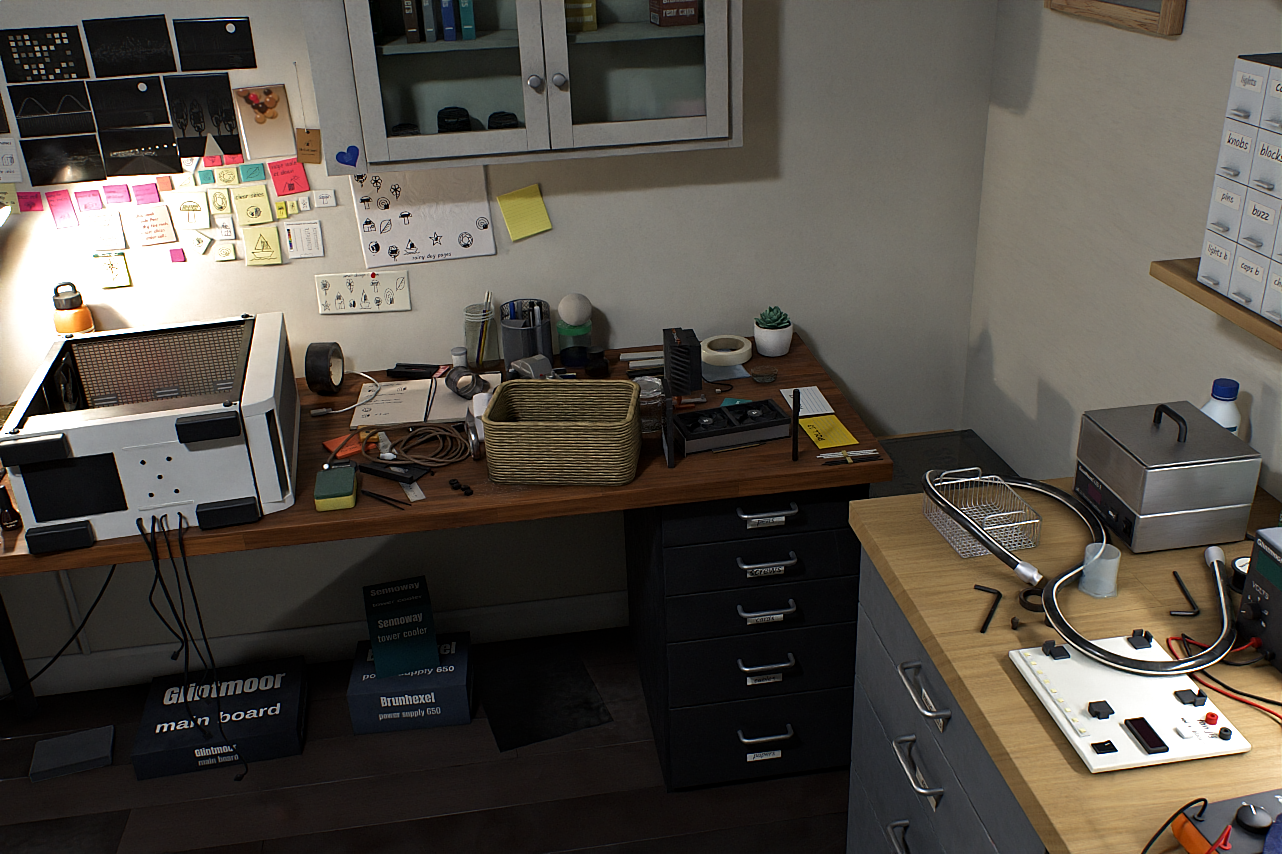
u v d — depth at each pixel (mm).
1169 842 1107
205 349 2280
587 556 2826
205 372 2298
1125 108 1970
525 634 2879
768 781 2402
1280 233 1347
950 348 2730
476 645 2864
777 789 2380
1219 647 1327
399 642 2559
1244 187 1402
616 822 2315
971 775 1371
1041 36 2236
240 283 2422
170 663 2766
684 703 2269
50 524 1885
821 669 2283
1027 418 2458
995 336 2576
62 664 2725
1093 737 1224
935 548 1590
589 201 2456
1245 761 1200
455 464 2112
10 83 2198
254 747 2500
